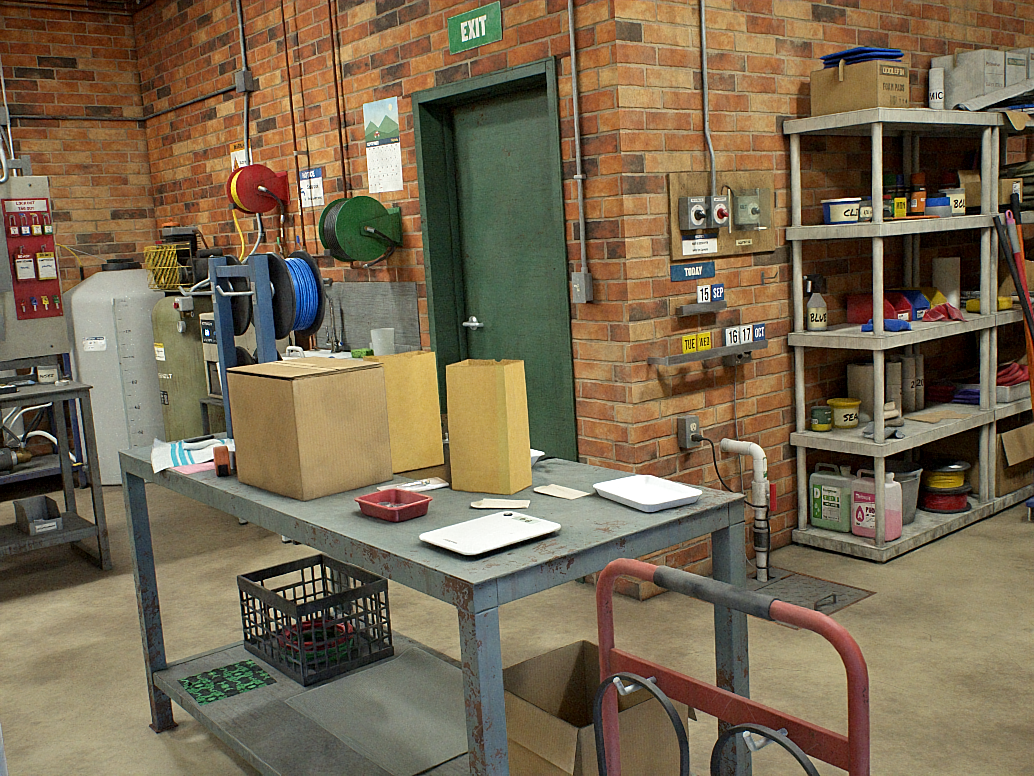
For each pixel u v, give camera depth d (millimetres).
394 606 4063
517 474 2245
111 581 4602
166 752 2986
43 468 6415
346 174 5166
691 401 4032
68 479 5076
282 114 5589
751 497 4319
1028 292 4944
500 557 1802
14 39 6595
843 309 4626
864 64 4013
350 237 4711
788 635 3541
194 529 5383
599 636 1583
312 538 2111
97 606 4281
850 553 4283
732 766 2177
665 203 3849
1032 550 4247
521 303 4489
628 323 3783
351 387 2339
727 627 2130
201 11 6182
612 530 1920
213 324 5524
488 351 4725
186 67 6468
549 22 3872
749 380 4247
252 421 2412
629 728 2105
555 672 2420
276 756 2529
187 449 2955
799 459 4430
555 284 4298
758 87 4131
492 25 4123
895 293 4546
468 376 2244
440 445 2557
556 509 2090
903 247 4831
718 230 4025
